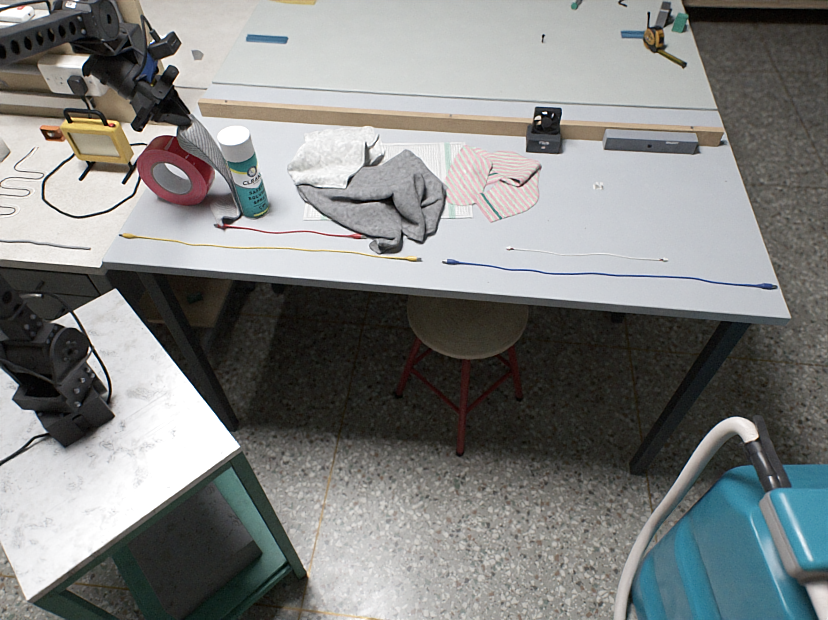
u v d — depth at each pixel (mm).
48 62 1354
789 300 2092
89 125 1289
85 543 869
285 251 1185
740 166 2558
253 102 1449
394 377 1910
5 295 823
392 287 1130
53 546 867
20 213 1293
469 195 1277
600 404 1840
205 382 1578
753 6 3112
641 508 1637
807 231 2304
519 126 1395
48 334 859
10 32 794
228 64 1638
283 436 1784
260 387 1893
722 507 1045
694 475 1119
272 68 1624
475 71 1603
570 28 1741
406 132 1433
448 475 1701
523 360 1946
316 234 1215
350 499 1660
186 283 1950
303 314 2079
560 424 1798
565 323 2040
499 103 1506
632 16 1778
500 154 1371
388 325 2044
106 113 1488
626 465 1715
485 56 1651
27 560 856
